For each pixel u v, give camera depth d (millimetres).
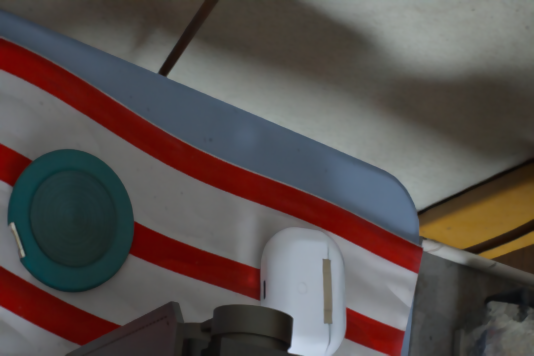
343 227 467
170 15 579
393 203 489
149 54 629
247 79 637
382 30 553
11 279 378
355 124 670
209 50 611
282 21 564
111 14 589
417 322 492
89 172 401
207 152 440
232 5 557
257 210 445
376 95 626
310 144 473
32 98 402
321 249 431
